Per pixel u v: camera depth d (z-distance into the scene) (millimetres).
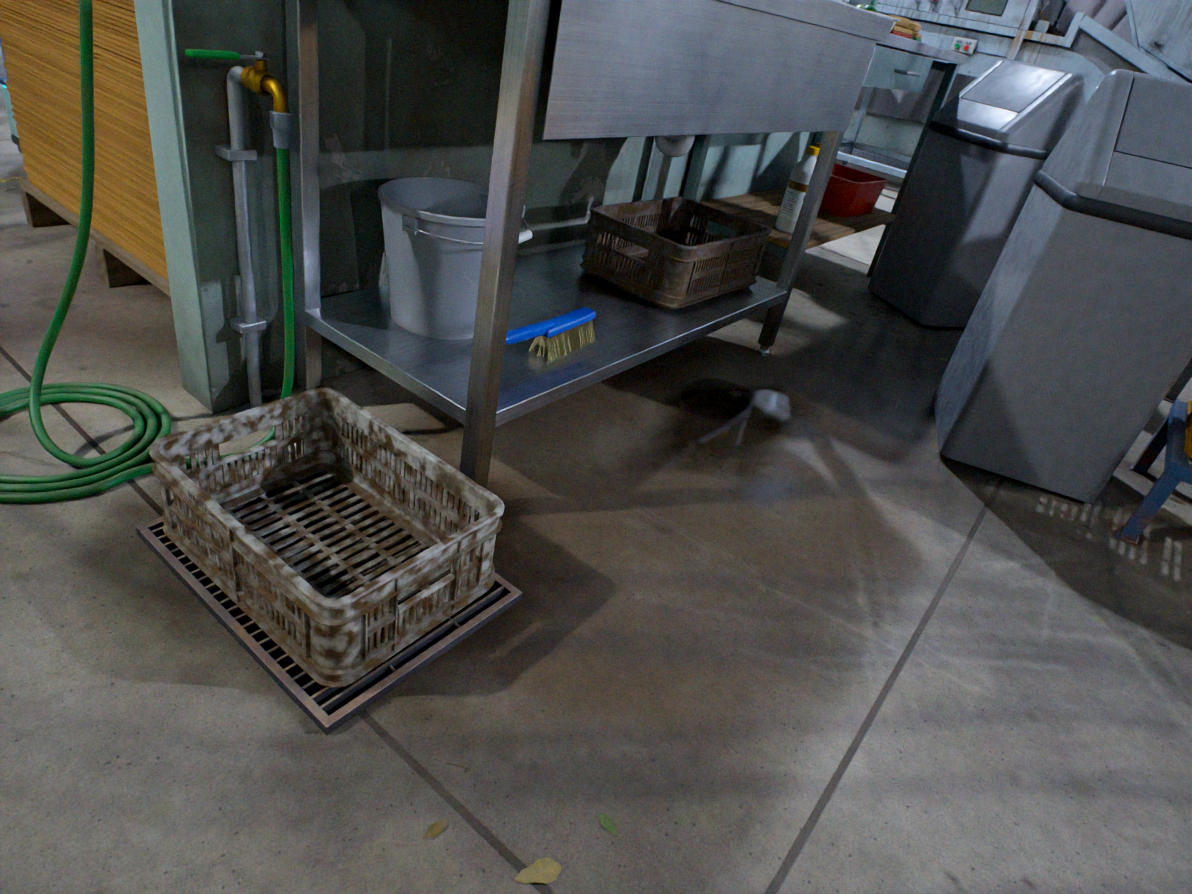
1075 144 1462
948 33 4163
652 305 1673
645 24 976
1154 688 1160
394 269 1290
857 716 1009
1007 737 1022
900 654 1130
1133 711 1108
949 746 991
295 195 1240
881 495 1524
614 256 1702
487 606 1065
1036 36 3885
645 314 1617
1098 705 1106
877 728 997
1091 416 1537
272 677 897
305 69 1132
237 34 1086
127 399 1328
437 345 1312
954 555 1383
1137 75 1386
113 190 1567
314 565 1055
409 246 1237
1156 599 1373
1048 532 1514
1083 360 1494
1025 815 917
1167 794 982
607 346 1436
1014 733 1030
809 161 2149
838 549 1336
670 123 1130
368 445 1157
